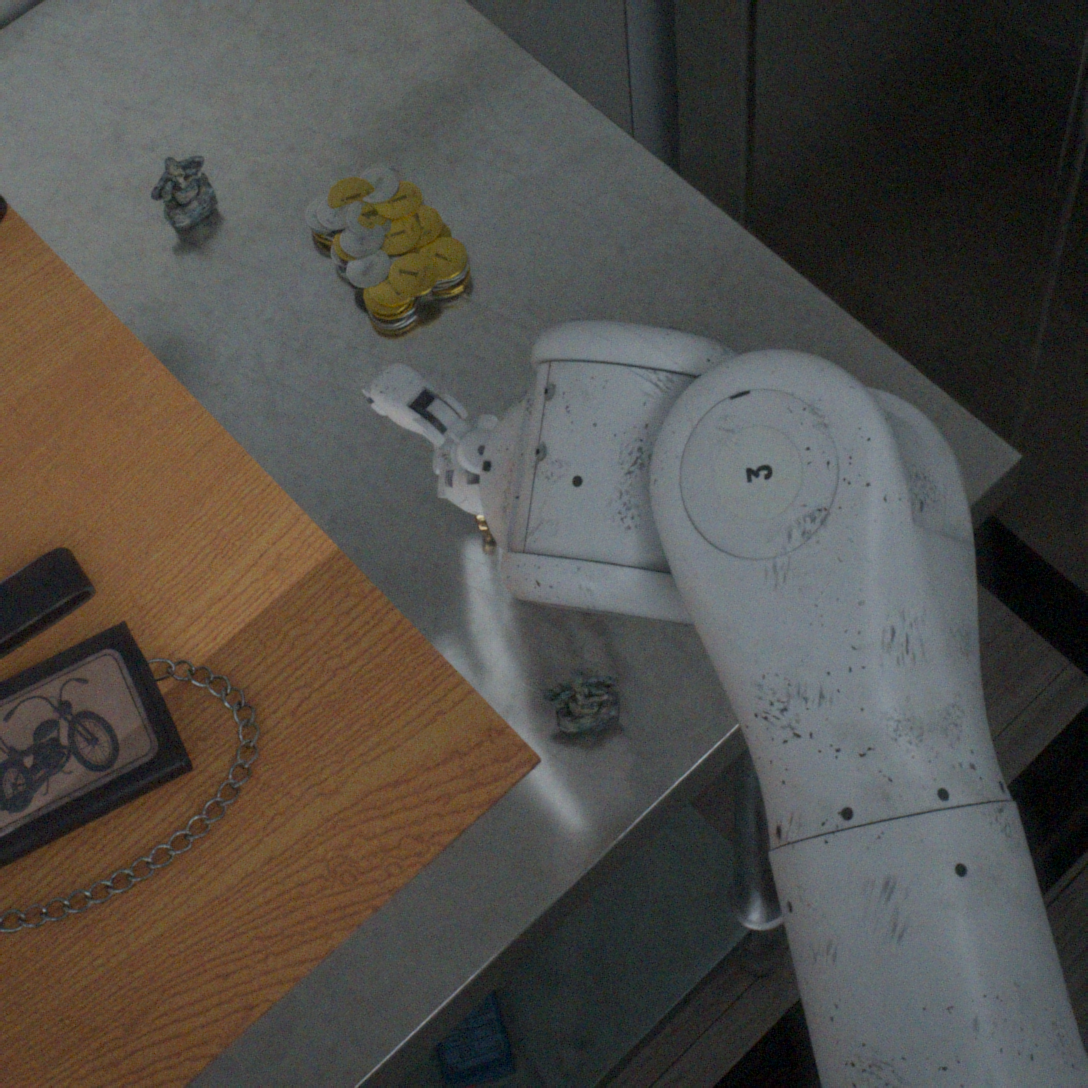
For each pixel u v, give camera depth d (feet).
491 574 3.372
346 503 3.464
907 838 2.103
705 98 5.867
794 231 5.943
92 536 3.458
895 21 4.879
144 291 3.730
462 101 3.909
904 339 5.825
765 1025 5.600
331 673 3.290
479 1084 5.034
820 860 2.133
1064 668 6.080
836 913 2.111
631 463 2.356
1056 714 6.007
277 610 3.357
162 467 3.519
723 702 3.222
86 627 3.368
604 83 5.904
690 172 6.236
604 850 3.110
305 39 4.023
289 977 3.035
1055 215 4.837
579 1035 5.093
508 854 3.118
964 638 2.253
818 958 2.124
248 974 3.042
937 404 3.477
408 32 4.012
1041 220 4.915
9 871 3.156
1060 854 6.219
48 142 3.935
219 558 3.417
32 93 4.004
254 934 3.074
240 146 3.893
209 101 3.958
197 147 3.900
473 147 3.848
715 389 2.268
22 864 3.160
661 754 3.184
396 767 3.197
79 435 3.566
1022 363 5.375
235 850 3.146
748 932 5.199
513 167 3.815
